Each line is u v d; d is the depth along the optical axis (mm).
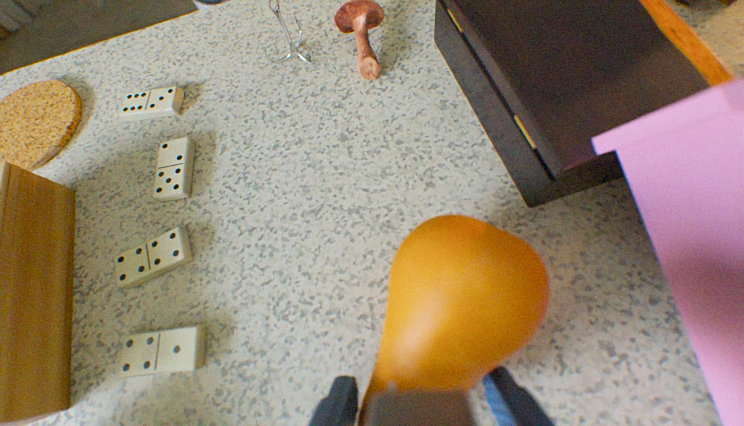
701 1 222
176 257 203
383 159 216
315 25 273
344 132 229
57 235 220
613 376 154
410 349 128
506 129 182
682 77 149
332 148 225
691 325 133
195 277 206
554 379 157
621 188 185
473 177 201
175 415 178
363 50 230
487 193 196
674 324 157
